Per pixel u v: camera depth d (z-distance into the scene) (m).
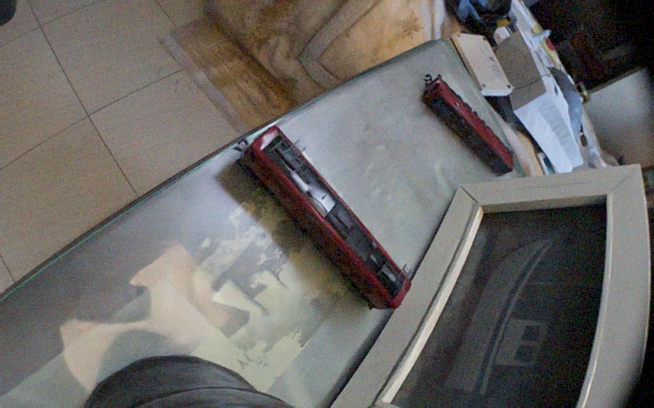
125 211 0.170
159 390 0.104
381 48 0.819
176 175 0.186
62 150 0.868
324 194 0.170
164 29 1.068
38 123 0.853
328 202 0.170
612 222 0.122
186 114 1.031
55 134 0.869
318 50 0.915
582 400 0.081
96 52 0.961
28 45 0.874
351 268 0.175
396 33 0.777
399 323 0.187
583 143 1.250
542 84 0.714
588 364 0.089
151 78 1.013
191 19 1.117
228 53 1.136
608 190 0.135
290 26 0.952
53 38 0.912
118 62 0.983
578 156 0.857
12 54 0.848
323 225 0.167
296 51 0.986
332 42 0.877
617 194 0.128
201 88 1.066
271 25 0.983
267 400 0.091
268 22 0.978
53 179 0.843
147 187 0.941
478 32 0.897
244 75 1.137
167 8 1.091
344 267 0.179
